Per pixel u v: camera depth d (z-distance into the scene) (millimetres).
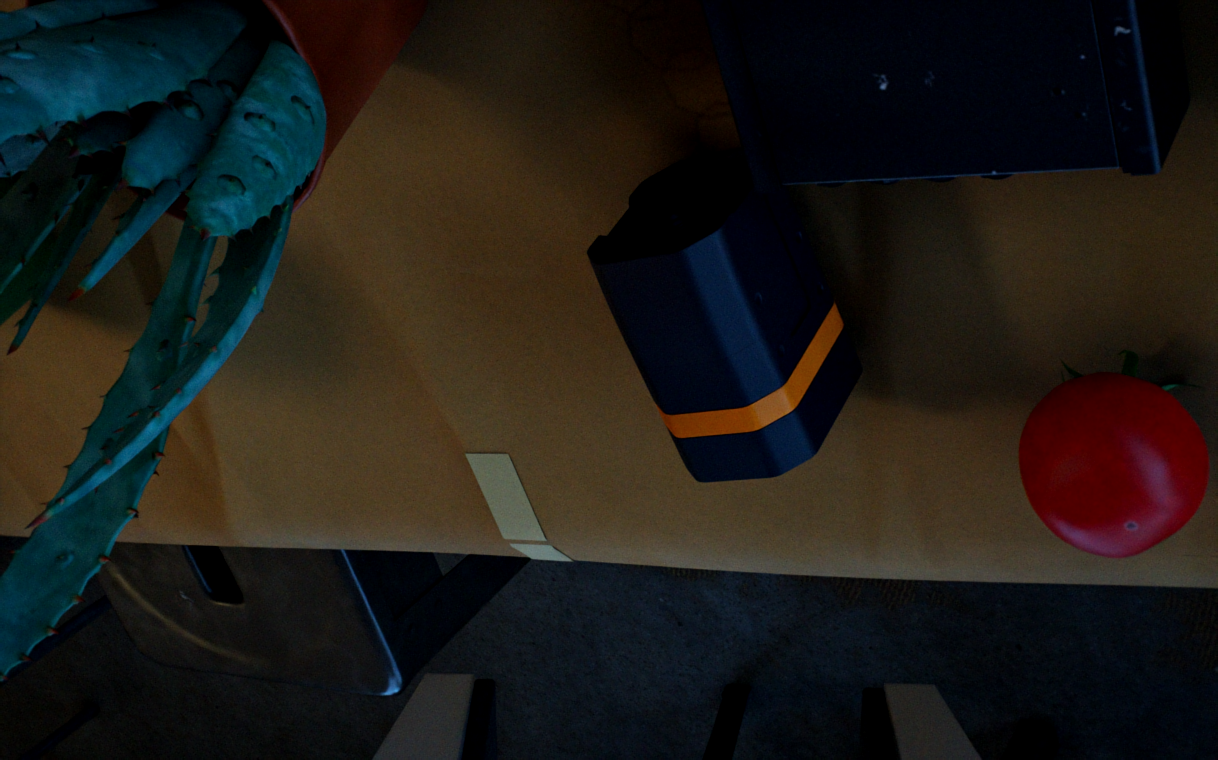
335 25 614
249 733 2883
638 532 820
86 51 512
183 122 541
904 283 675
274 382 869
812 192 668
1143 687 1995
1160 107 551
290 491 915
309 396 864
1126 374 644
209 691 2859
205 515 959
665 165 690
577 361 772
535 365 785
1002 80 555
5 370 960
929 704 173
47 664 3035
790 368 646
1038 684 2062
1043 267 644
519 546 866
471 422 824
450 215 754
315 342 838
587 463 807
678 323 631
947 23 552
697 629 2261
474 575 1576
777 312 643
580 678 2424
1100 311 645
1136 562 707
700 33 648
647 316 636
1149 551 700
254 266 572
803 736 2295
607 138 694
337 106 620
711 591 2208
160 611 1601
